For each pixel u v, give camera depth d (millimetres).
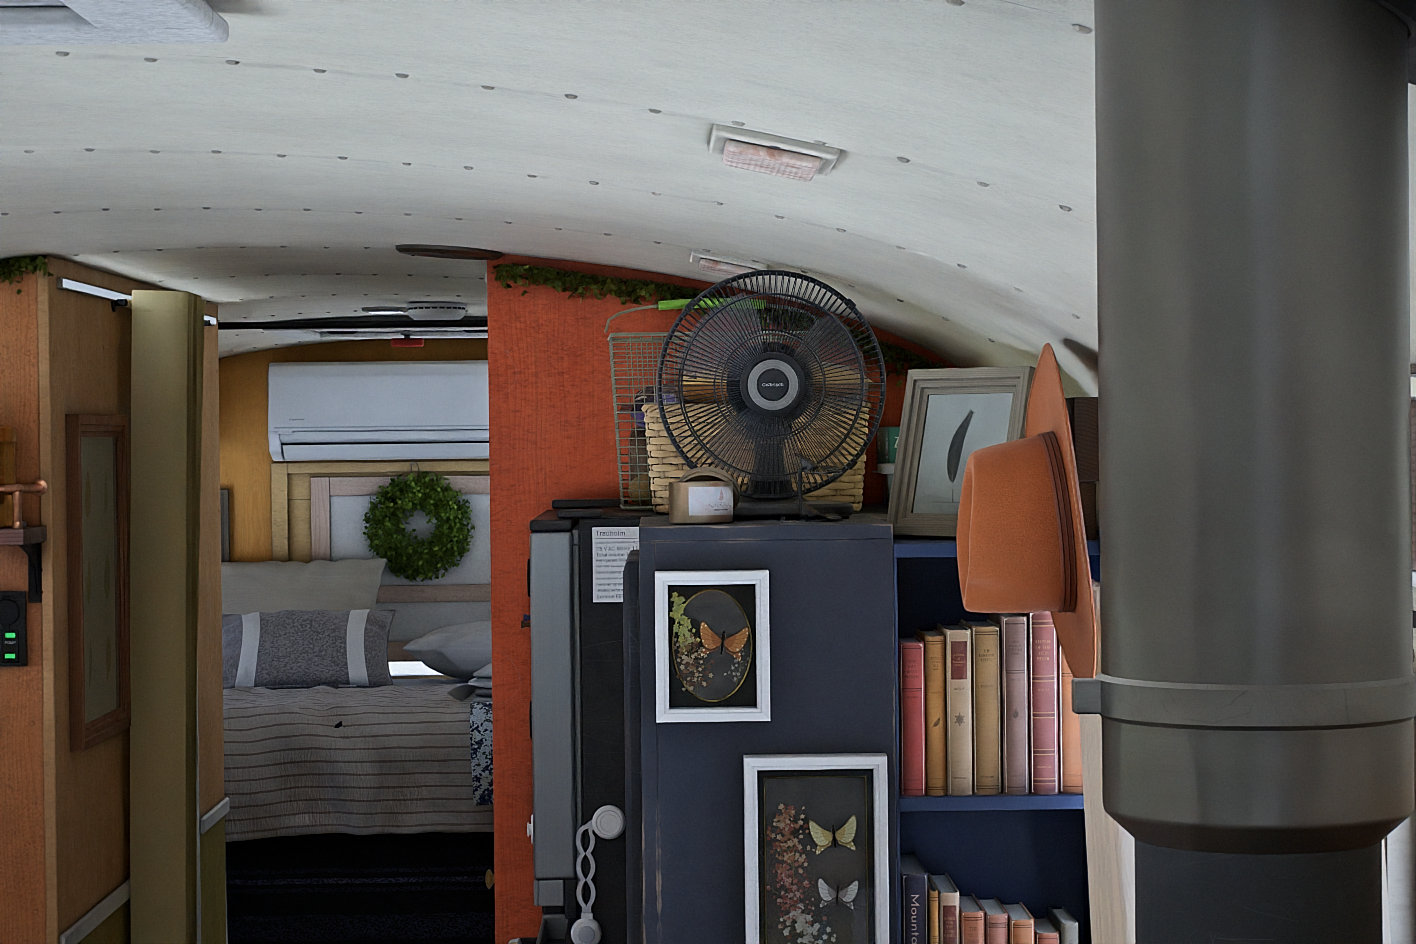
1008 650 3551
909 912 3553
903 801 3537
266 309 6675
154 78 2407
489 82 2250
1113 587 1210
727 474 3646
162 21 1874
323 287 5878
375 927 7381
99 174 3334
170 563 5151
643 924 3534
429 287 5860
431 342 8788
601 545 4007
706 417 4036
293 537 8792
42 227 4069
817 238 3245
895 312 4099
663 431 4040
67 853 4675
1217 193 1168
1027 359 3805
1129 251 1195
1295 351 1164
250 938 7369
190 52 2223
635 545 4008
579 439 4580
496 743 4584
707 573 3493
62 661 4653
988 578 3275
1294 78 1163
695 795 3533
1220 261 1168
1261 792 1167
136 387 5144
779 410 3734
